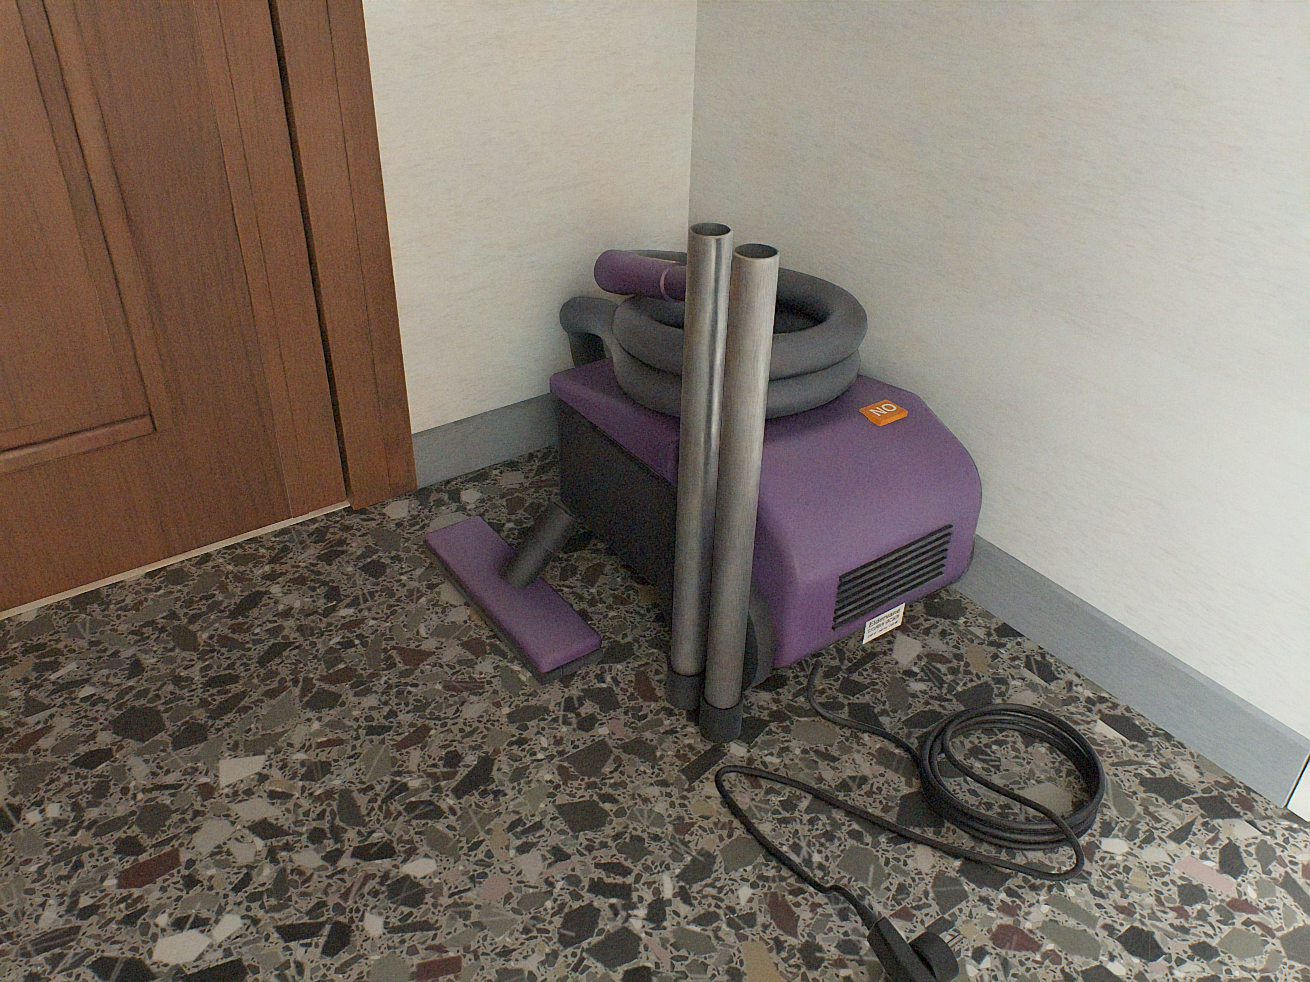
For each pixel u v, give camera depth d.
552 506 1.096
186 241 1.024
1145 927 0.818
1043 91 0.909
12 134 0.899
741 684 0.976
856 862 0.862
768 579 0.926
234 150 1.012
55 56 0.896
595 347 1.284
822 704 1.009
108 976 0.769
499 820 0.890
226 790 0.911
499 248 1.227
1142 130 0.849
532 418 1.352
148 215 0.994
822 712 0.983
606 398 1.075
